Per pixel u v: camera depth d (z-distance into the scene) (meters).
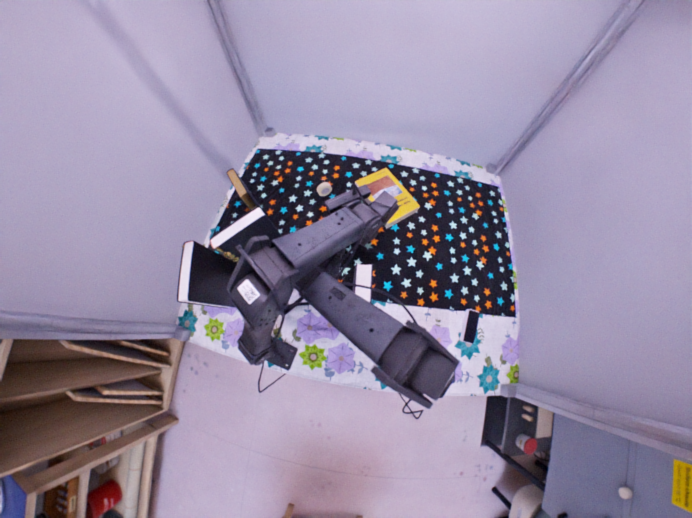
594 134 0.362
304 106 0.726
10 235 0.128
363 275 0.420
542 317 0.505
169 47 0.309
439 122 0.705
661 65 0.169
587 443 0.412
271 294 0.234
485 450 0.978
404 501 0.852
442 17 0.373
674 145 0.181
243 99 0.662
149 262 0.430
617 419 0.203
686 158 0.164
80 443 0.377
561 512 0.358
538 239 0.577
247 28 0.435
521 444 0.804
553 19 0.287
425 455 0.978
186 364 1.091
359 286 0.404
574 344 0.375
